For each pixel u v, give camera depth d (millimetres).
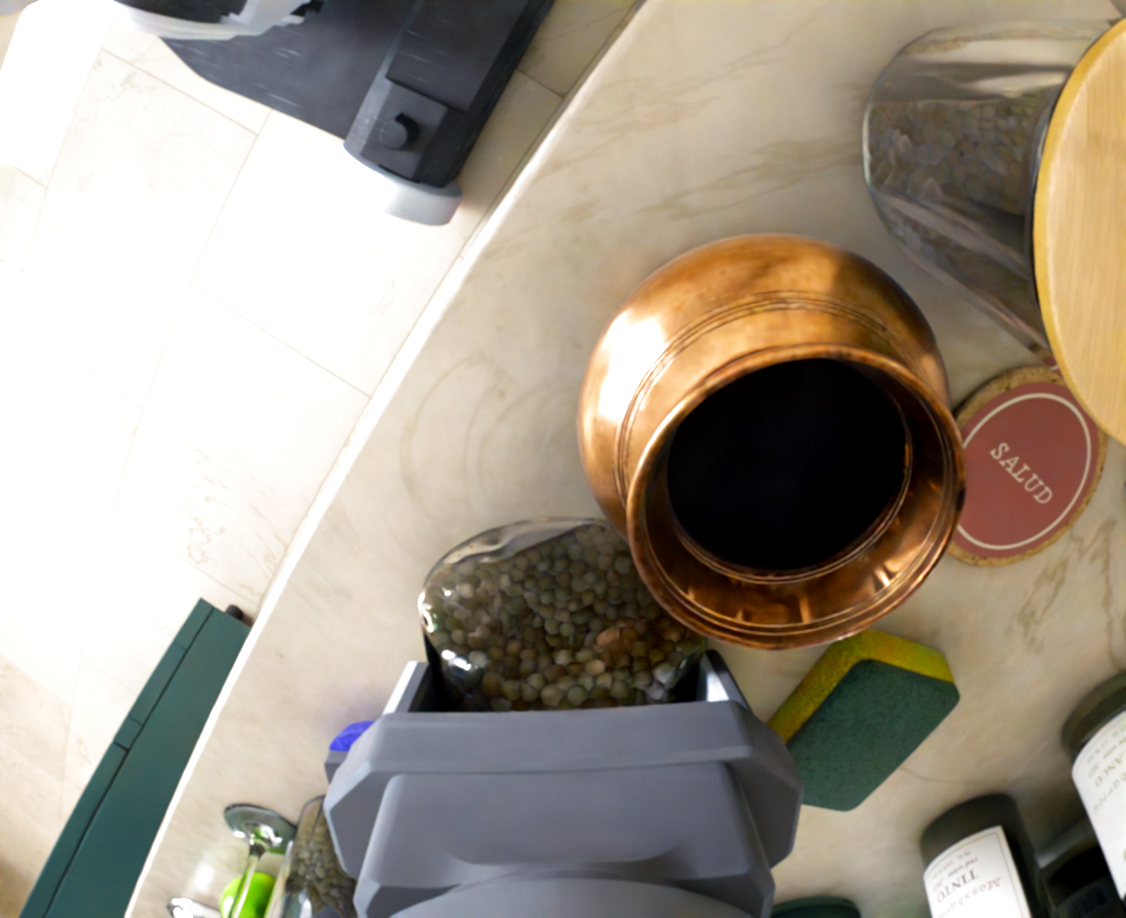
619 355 207
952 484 179
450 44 853
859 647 303
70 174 1119
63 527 1504
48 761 2033
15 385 1334
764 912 129
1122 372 125
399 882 126
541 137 1083
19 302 1243
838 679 305
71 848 877
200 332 1260
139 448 1384
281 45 872
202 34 488
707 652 246
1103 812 285
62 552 1541
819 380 257
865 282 192
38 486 1455
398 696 219
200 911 512
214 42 867
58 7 959
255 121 1081
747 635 204
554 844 138
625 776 161
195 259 1196
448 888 125
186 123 1080
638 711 183
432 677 242
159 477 1413
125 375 1309
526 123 1074
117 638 1658
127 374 1308
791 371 258
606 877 120
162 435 1366
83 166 1112
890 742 312
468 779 161
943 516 185
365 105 901
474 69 868
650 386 201
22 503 1484
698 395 170
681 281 199
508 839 140
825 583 212
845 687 296
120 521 1476
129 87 1045
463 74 871
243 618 1572
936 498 187
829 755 316
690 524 267
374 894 126
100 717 1838
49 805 2210
